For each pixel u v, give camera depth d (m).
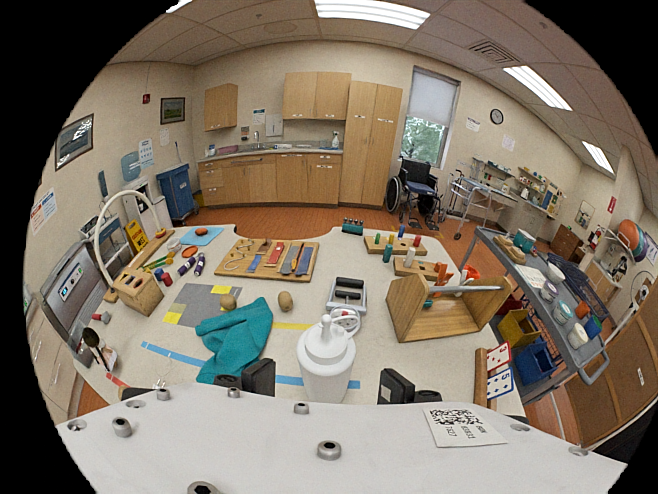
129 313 0.387
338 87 1.867
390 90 1.807
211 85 1.618
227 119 1.959
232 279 0.575
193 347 0.383
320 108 2.076
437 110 2.335
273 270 0.607
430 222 2.840
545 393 0.554
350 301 0.567
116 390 0.209
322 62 1.728
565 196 2.710
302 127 2.485
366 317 0.530
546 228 3.631
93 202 0.699
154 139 1.359
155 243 0.656
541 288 0.526
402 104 2.250
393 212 2.952
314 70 1.820
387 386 0.103
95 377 0.185
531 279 0.592
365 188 2.816
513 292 1.950
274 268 0.614
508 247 0.719
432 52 1.396
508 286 0.411
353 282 0.593
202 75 1.401
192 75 1.296
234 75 1.617
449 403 0.051
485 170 2.902
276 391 0.356
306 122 2.434
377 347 0.465
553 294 0.467
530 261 0.717
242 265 0.609
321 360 0.222
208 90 1.512
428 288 0.360
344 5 0.565
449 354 0.462
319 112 2.117
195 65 1.165
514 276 0.608
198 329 0.404
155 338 0.365
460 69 1.638
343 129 2.555
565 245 3.112
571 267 0.965
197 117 1.966
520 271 0.620
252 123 2.312
